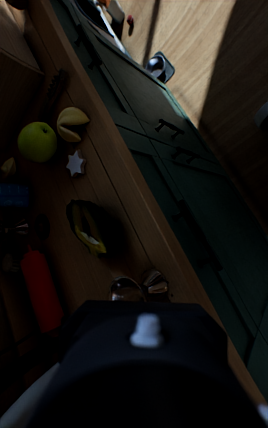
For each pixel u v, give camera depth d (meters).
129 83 0.740
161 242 0.334
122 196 0.375
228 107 1.095
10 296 0.573
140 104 0.694
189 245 0.427
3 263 0.576
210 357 0.078
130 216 0.367
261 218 1.035
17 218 0.605
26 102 0.533
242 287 0.478
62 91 0.460
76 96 0.434
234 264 0.535
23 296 0.596
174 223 0.433
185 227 0.456
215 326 0.155
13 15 0.552
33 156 0.433
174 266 0.323
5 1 0.563
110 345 0.078
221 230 0.597
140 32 1.384
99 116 0.399
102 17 1.358
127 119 0.527
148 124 0.616
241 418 0.055
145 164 0.484
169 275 0.328
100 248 0.363
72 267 0.468
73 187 0.453
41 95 0.509
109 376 0.059
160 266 0.337
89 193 0.425
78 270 0.456
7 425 0.320
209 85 1.144
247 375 0.293
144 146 0.511
